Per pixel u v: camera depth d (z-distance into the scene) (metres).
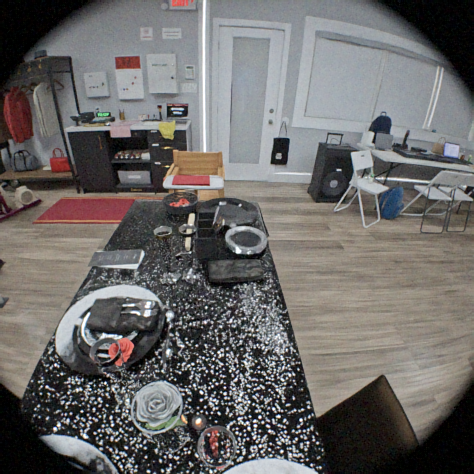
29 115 2.968
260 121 3.389
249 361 0.666
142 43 2.737
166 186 1.557
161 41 2.743
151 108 3.193
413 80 3.098
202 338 0.720
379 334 1.589
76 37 2.593
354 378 1.333
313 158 3.705
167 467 0.445
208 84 3.058
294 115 3.320
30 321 1.522
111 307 0.747
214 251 1.018
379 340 1.549
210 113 3.278
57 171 3.186
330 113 3.362
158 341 0.703
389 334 1.587
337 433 0.611
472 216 3.285
